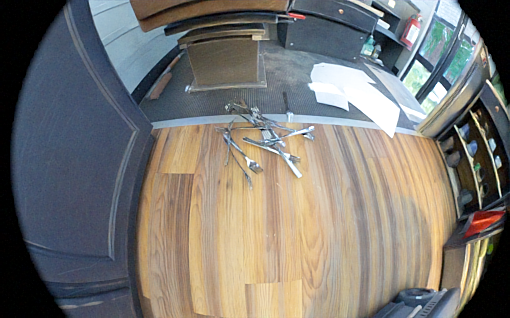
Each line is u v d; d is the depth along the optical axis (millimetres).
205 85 607
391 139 526
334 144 487
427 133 559
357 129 532
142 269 256
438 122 438
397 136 541
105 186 196
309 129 473
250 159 446
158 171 412
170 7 178
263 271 299
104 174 197
